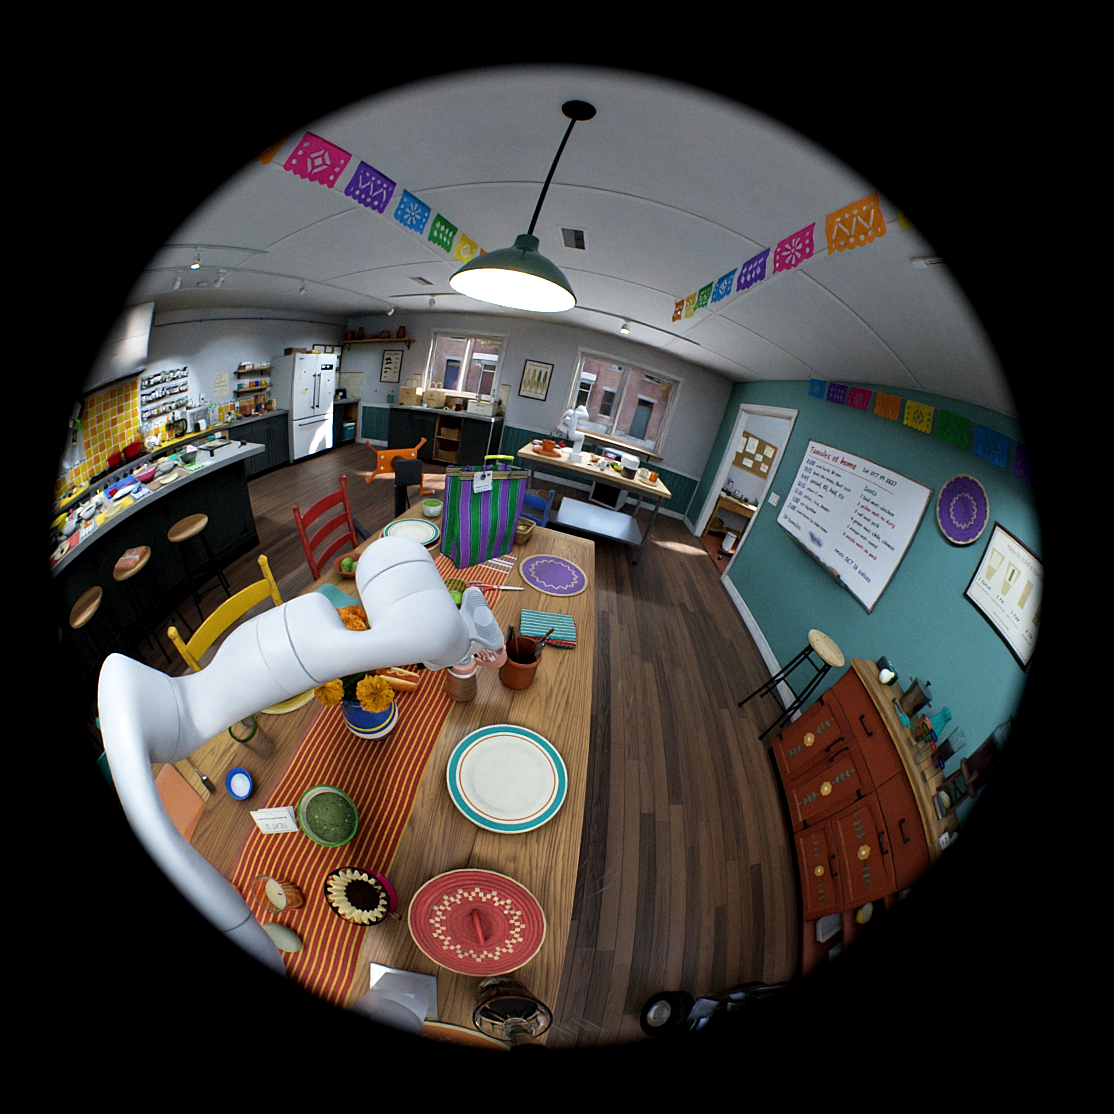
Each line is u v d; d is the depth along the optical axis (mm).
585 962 370
